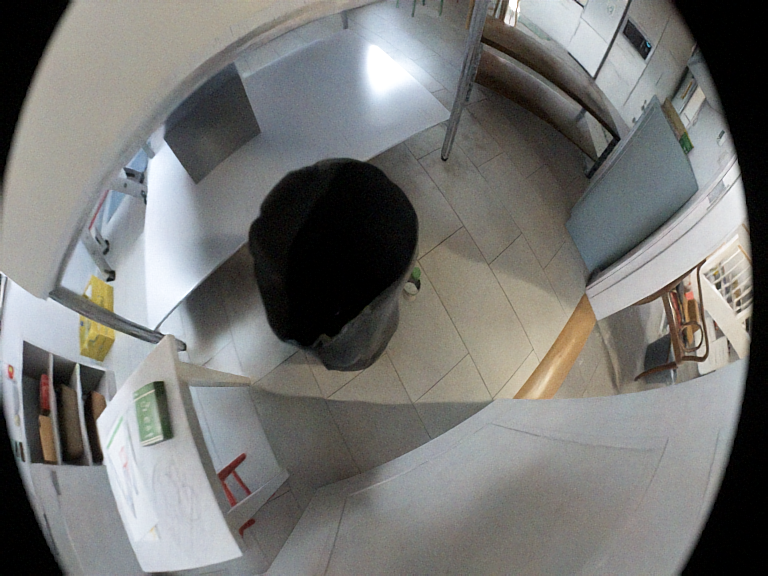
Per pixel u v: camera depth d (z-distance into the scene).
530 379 0.866
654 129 0.311
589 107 0.816
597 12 1.000
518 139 1.248
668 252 0.377
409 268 0.369
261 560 0.672
